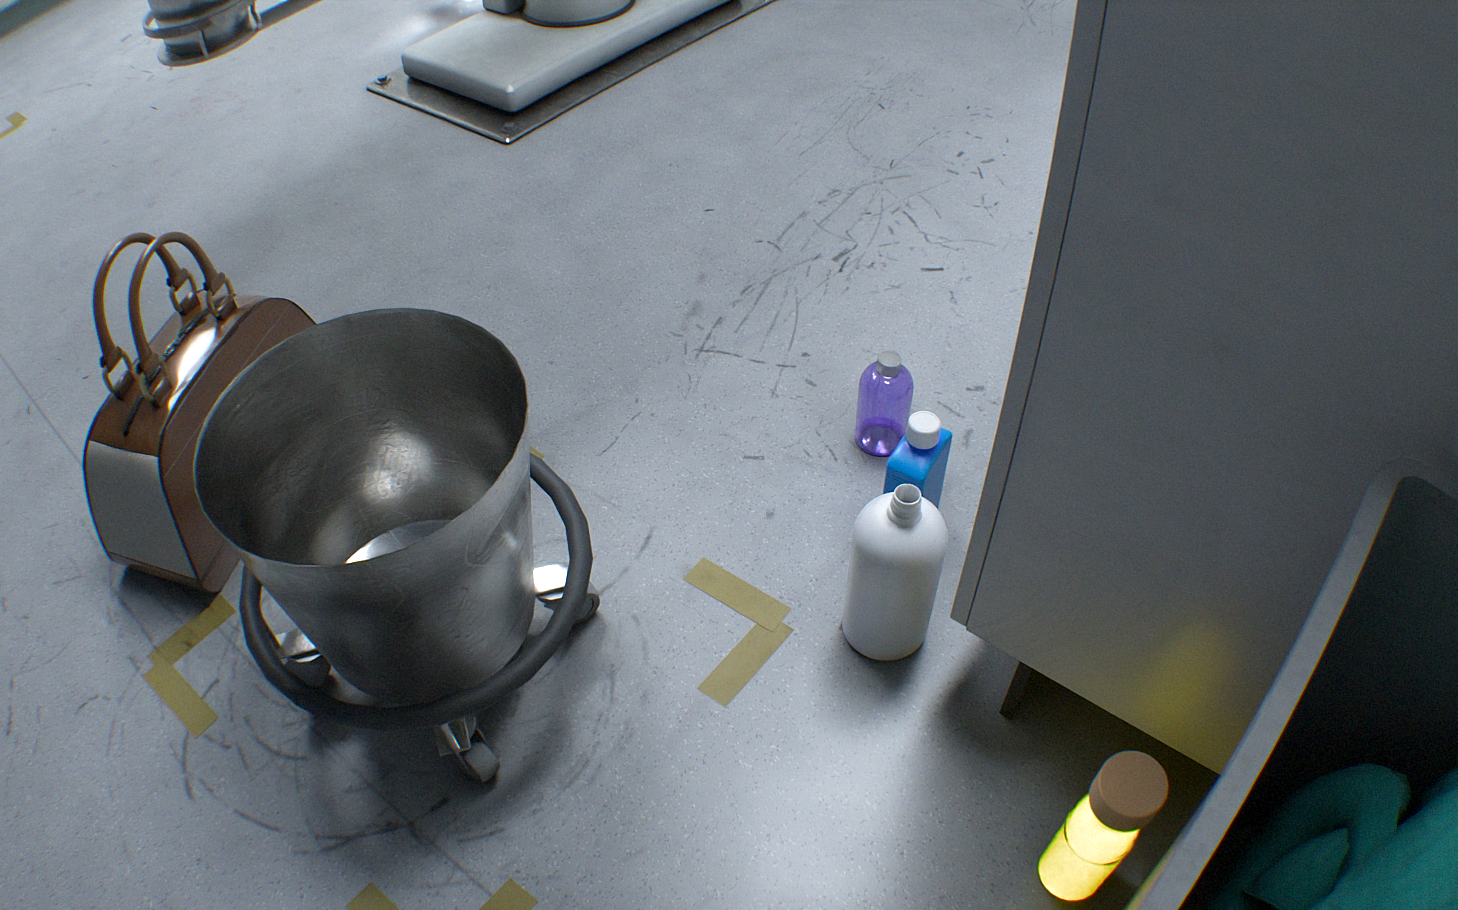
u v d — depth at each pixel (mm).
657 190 1656
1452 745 532
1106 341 671
